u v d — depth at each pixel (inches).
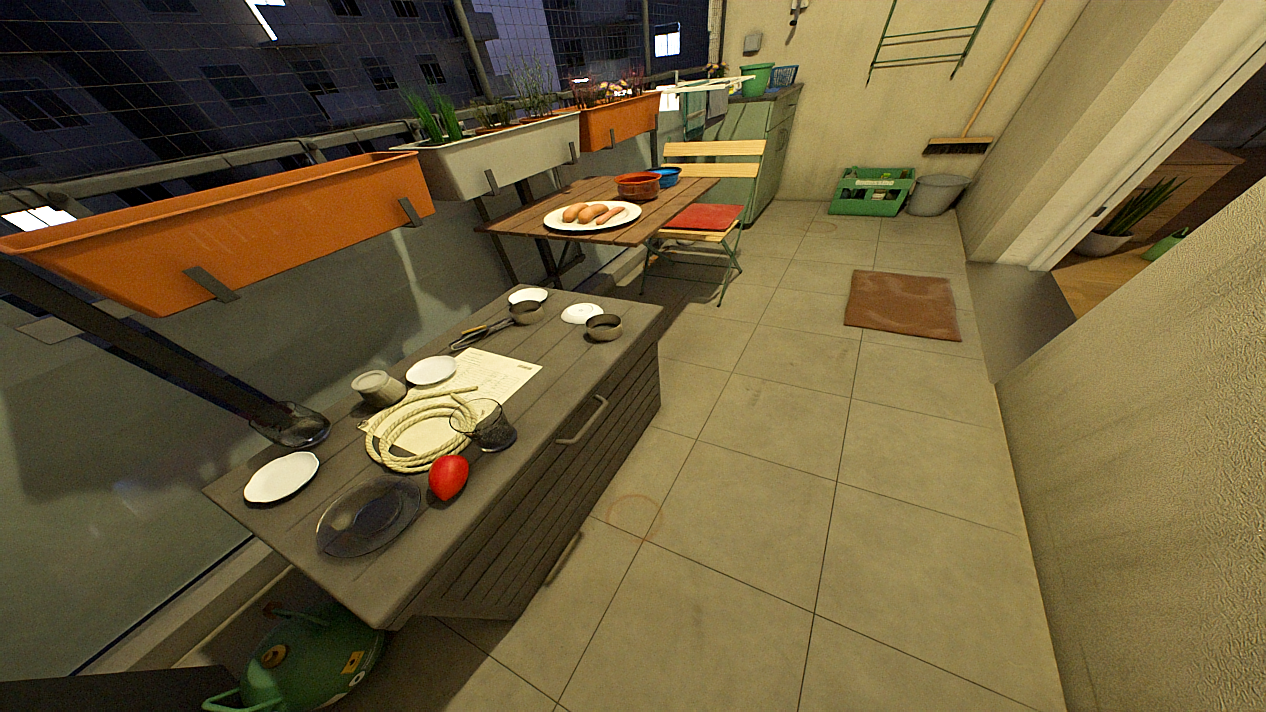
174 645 32.29
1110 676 23.74
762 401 50.37
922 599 31.18
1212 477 22.60
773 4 81.90
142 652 30.79
